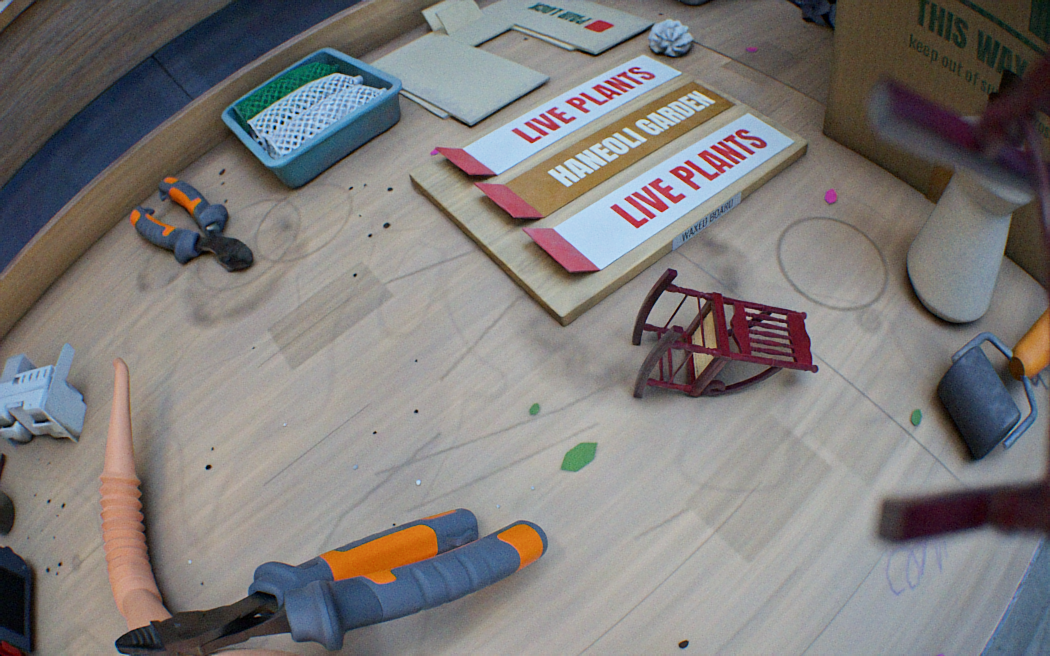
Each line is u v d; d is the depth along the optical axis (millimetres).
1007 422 236
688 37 522
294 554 310
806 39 538
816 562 262
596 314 372
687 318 359
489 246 403
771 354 302
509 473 321
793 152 416
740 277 370
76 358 438
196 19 517
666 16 591
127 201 544
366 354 383
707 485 298
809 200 400
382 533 265
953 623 218
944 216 287
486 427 339
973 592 223
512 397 348
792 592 256
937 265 302
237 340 410
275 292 431
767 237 386
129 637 155
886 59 339
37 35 376
